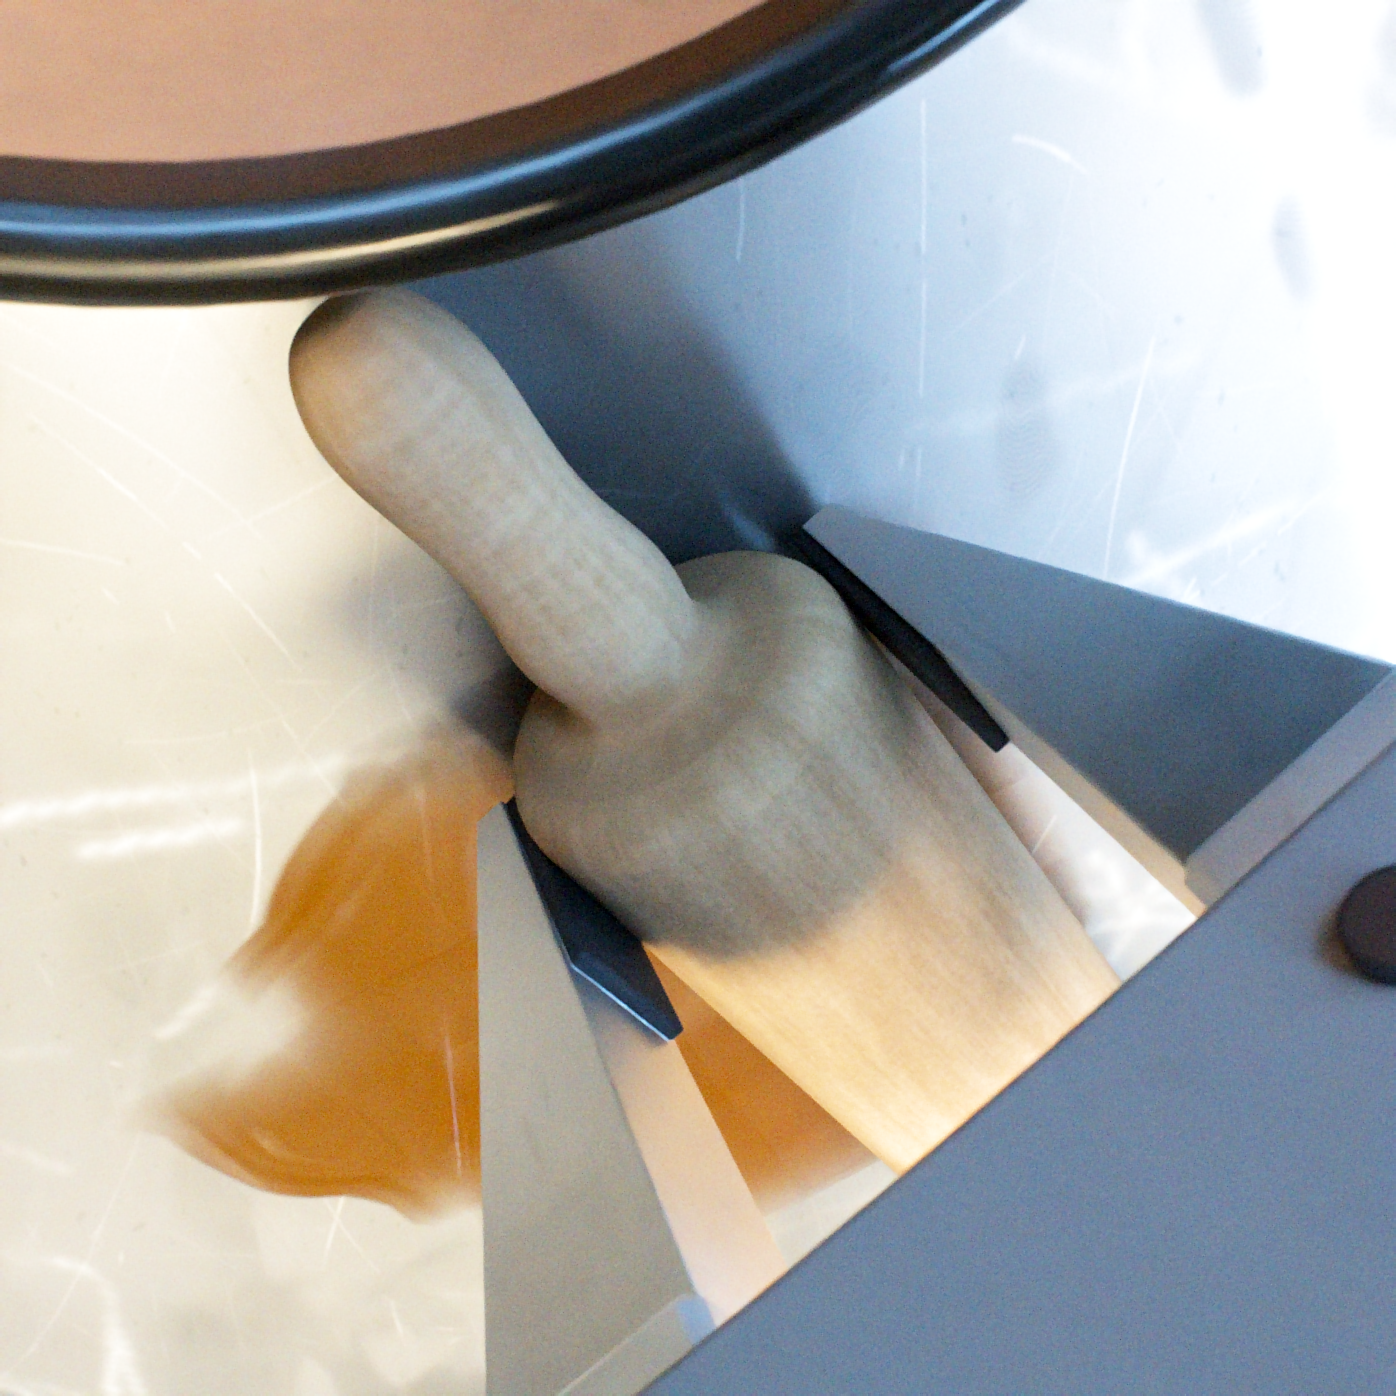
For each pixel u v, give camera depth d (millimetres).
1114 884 223
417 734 181
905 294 159
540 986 142
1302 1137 65
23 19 85
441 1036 212
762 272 154
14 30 85
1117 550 185
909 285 159
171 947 194
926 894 157
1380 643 204
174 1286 238
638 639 142
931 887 158
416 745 182
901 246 156
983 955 166
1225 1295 63
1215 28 147
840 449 169
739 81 82
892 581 148
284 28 88
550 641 140
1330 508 188
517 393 133
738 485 169
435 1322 258
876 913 154
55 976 193
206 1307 243
